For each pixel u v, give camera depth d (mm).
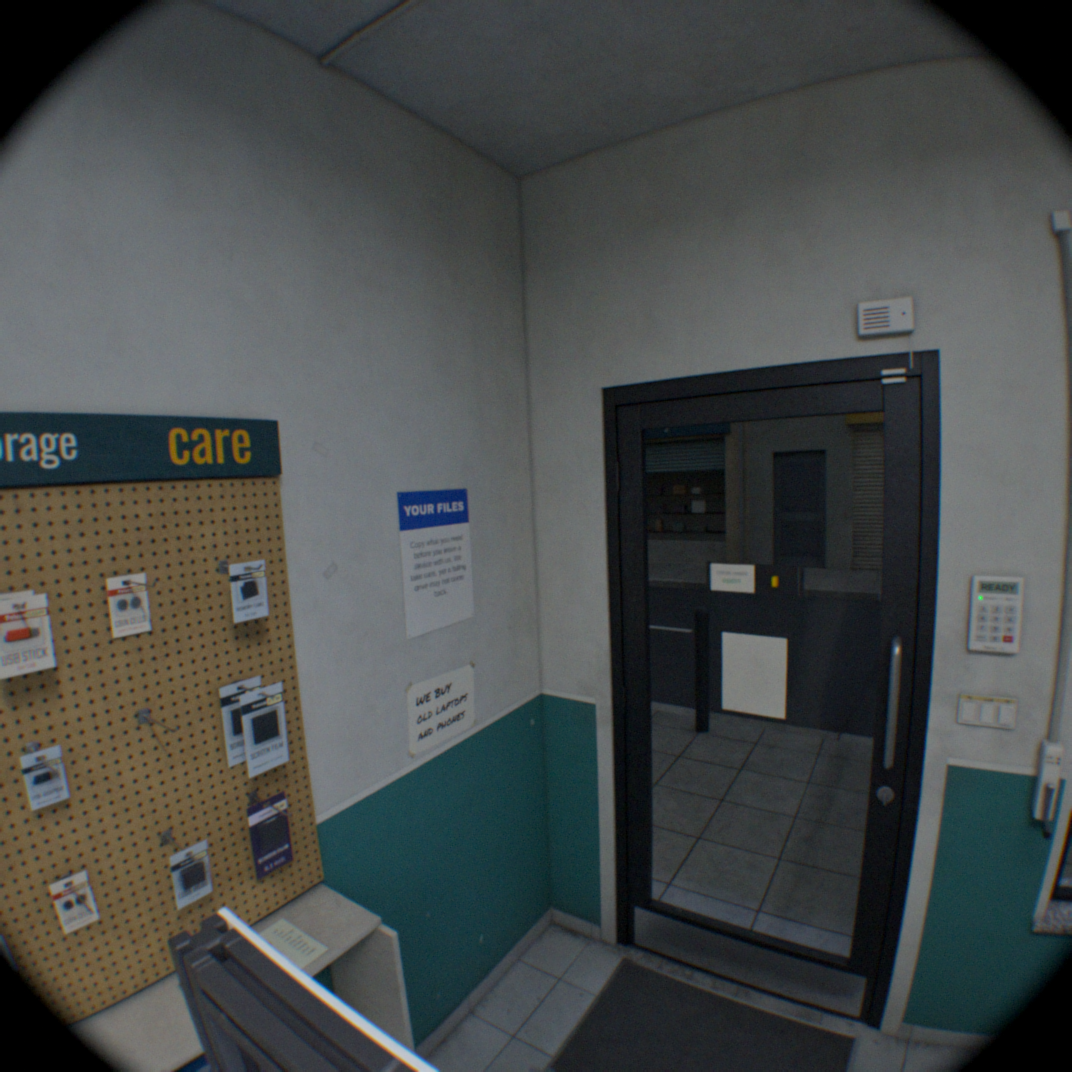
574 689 2176
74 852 929
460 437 1829
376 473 1550
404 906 1661
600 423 1988
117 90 939
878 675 1615
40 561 899
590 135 1775
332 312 1414
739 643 1850
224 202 1160
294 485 1345
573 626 2146
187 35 1033
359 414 1497
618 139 1802
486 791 1985
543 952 2192
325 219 1380
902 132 1381
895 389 1508
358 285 1477
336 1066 271
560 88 1525
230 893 1187
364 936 1244
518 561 2111
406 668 1660
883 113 1397
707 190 1692
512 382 2052
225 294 1181
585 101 1590
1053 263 1240
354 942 1219
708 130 1663
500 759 2048
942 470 1453
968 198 1324
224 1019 321
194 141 1089
